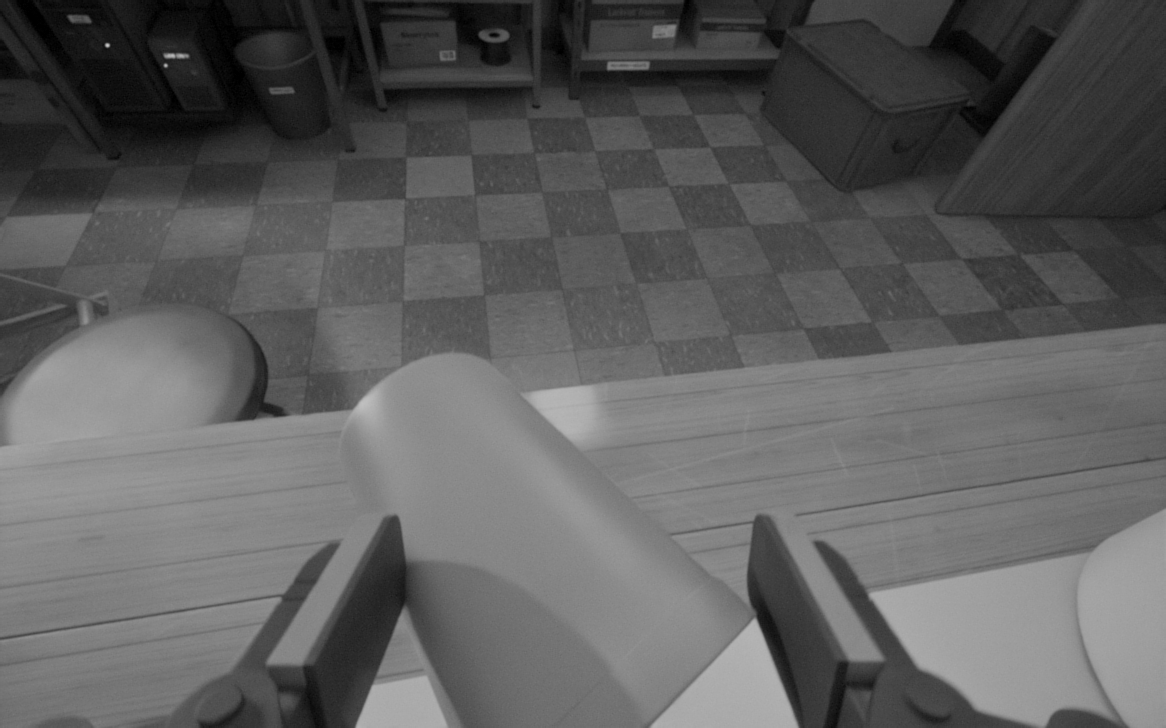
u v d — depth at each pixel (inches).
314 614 3.27
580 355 58.54
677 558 4.25
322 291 60.90
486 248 66.93
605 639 3.77
